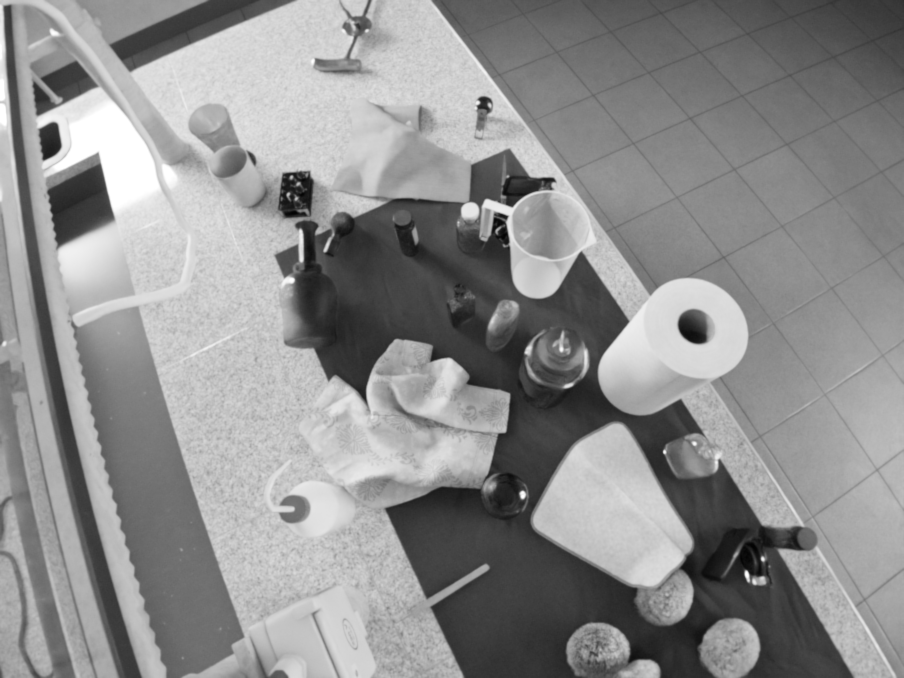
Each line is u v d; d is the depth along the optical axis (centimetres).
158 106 102.2
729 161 195.7
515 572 69.4
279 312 84.5
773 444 157.9
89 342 95.0
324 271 86.7
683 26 222.7
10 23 46.3
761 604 66.2
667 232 185.7
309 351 81.9
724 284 177.7
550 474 73.8
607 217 188.8
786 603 66.1
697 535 69.9
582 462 73.3
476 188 91.2
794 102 205.5
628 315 81.8
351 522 72.6
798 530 60.5
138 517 83.3
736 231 184.8
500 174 92.0
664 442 74.6
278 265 87.5
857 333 169.3
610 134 202.1
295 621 36.2
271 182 93.7
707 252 182.3
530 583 68.8
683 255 182.2
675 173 194.5
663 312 57.3
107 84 59.8
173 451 87.1
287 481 75.0
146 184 95.1
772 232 184.1
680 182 193.0
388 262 86.7
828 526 148.3
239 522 73.1
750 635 62.1
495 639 66.5
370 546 71.4
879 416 159.0
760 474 72.4
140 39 227.2
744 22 223.0
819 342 168.8
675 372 55.2
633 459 73.9
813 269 178.3
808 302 174.0
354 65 100.3
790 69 212.2
